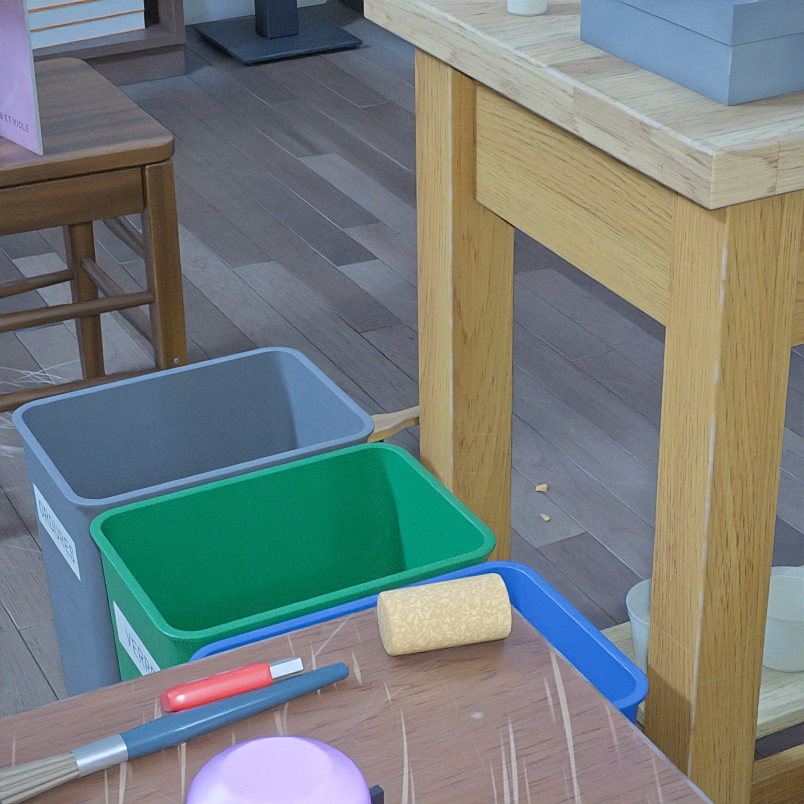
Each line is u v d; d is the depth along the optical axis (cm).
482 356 167.0
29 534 223.4
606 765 61.4
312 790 27.1
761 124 122.0
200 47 395.4
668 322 132.2
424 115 159.4
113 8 370.9
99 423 179.0
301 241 301.4
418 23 149.9
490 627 66.4
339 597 146.0
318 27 399.9
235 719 63.3
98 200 210.4
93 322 252.8
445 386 167.9
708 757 144.4
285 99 364.2
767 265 126.3
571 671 66.0
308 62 384.9
